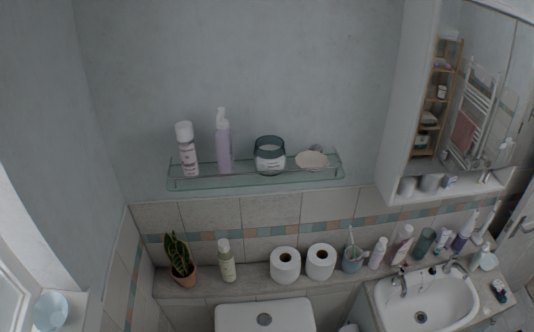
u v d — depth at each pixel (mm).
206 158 891
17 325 458
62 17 521
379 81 788
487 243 1061
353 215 1106
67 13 540
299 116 837
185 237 1084
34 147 464
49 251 500
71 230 590
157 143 840
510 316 1650
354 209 1084
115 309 739
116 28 620
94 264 681
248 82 760
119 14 599
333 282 1132
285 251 1131
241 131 848
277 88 779
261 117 828
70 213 595
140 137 820
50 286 582
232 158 817
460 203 1156
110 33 625
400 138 791
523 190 1185
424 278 1143
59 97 555
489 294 1042
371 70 766
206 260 1180
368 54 736
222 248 1012
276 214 1055
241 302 1178
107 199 815
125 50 660
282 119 838
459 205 1161
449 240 1179
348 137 897
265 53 716
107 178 826
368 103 830
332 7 652
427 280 1137
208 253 1153
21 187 418
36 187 467
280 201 1018
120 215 905
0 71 341
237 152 890
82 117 674
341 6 651
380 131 893
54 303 537
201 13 634
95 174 746
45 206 494
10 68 368
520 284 1742
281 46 708
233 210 1022
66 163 592
